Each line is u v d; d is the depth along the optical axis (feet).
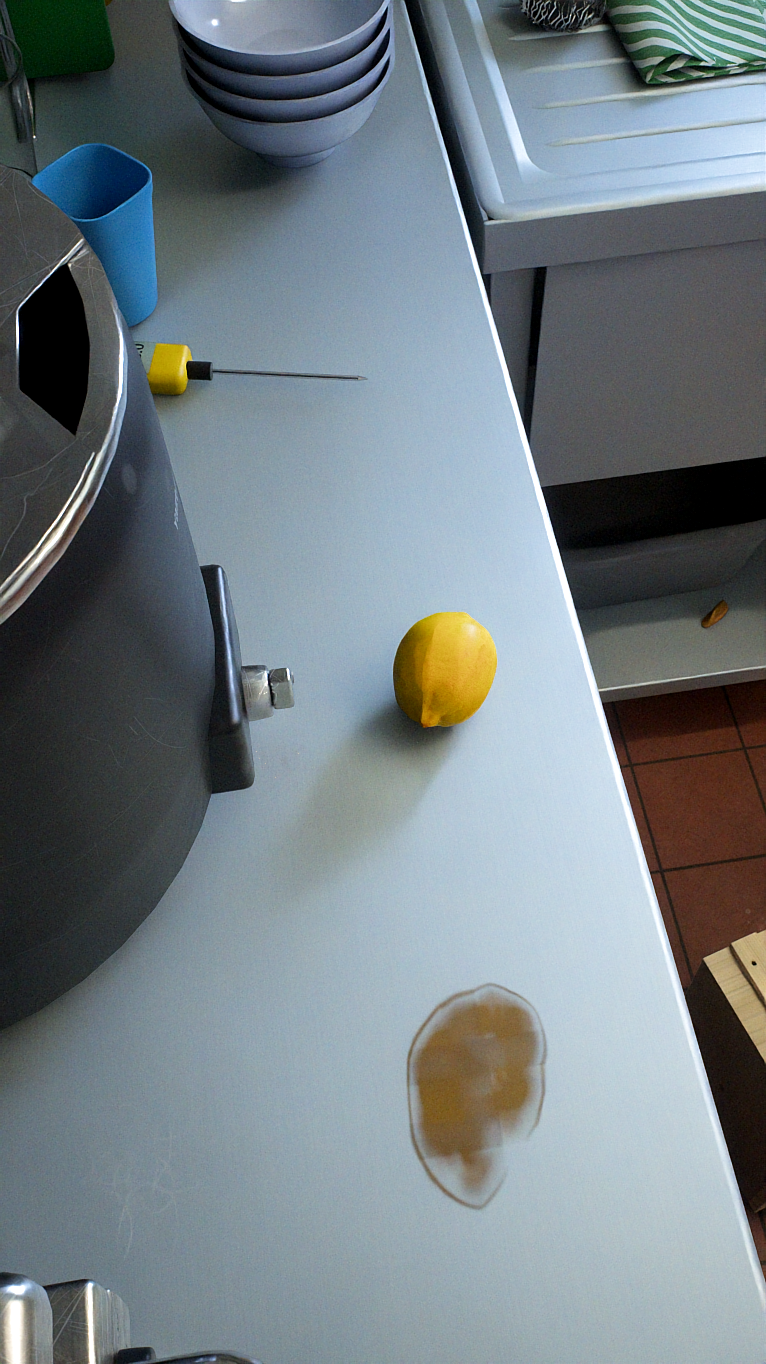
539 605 2.527
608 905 2.204
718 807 5.578
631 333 3.504
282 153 3.084
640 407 3.747
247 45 3.115
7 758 1.533
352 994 2.133
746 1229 1.938
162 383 2.797
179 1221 1.958
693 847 5.484
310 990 2.139
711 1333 1.864
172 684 1.839
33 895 1.748
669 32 3.389
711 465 5.682
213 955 2.173
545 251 3.208
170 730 1.871
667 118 3.329
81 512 1.478
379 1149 2.006
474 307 2.957
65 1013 2.128
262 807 2.314
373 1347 1.864
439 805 2.308
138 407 1.645
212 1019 2.117
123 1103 2.051
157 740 1.835
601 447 3.863
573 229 3.166
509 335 3.515
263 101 2.927
